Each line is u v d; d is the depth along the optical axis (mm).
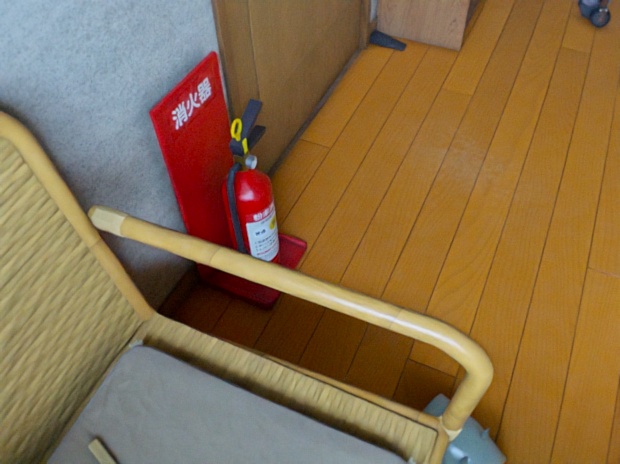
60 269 689
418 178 1522
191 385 725
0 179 605
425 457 696
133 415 696
